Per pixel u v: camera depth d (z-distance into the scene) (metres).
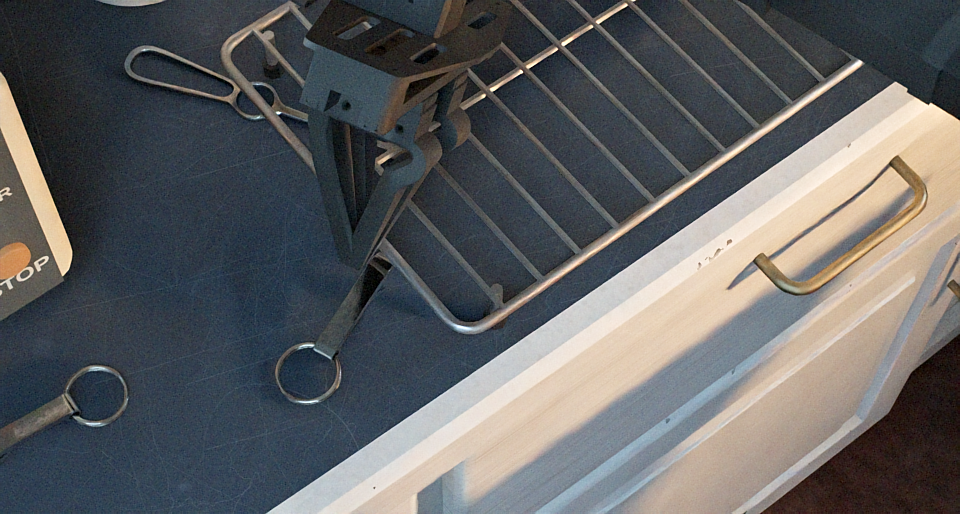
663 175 0.817
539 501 1.003
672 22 0.861
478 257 0.794
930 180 1.037
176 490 0.737
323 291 0.785
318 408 0.757
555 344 0.773
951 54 0.576
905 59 0.583
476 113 0.833
